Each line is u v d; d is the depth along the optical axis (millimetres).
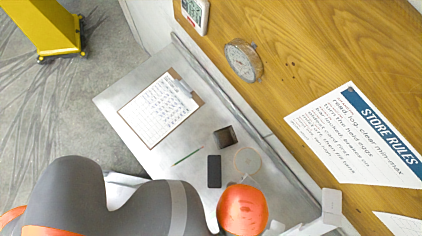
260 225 579
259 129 1006
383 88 373
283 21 456
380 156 477
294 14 423
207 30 758
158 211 490
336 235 1021
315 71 474
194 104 1110
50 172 459
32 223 409
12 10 1500
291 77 553
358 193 648
